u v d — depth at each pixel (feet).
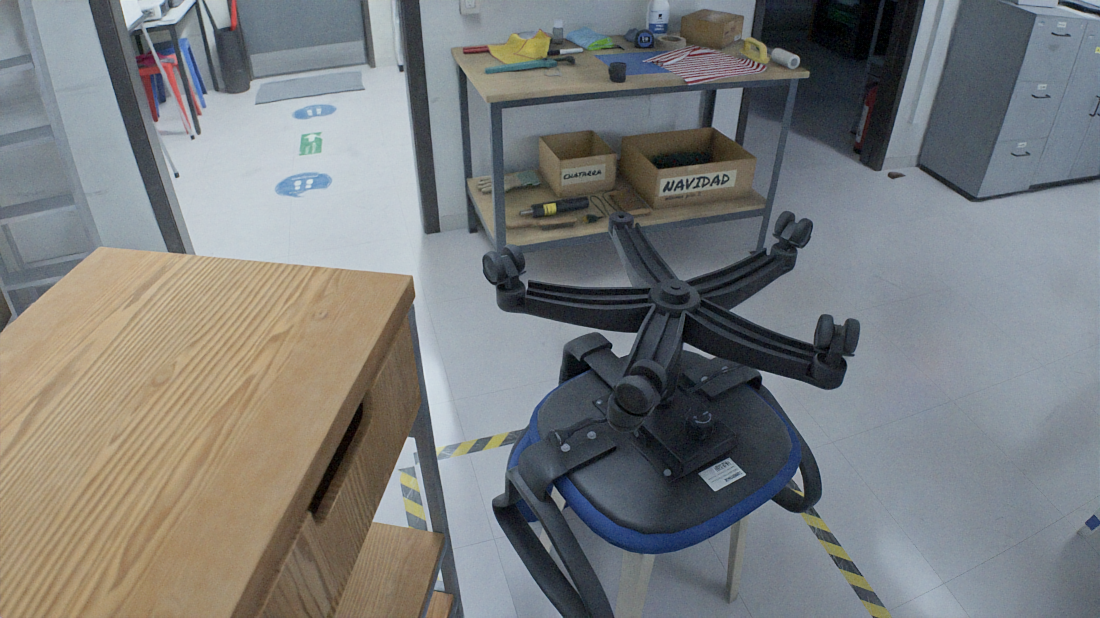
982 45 9.249
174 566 1.529
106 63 6.564
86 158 7.118
